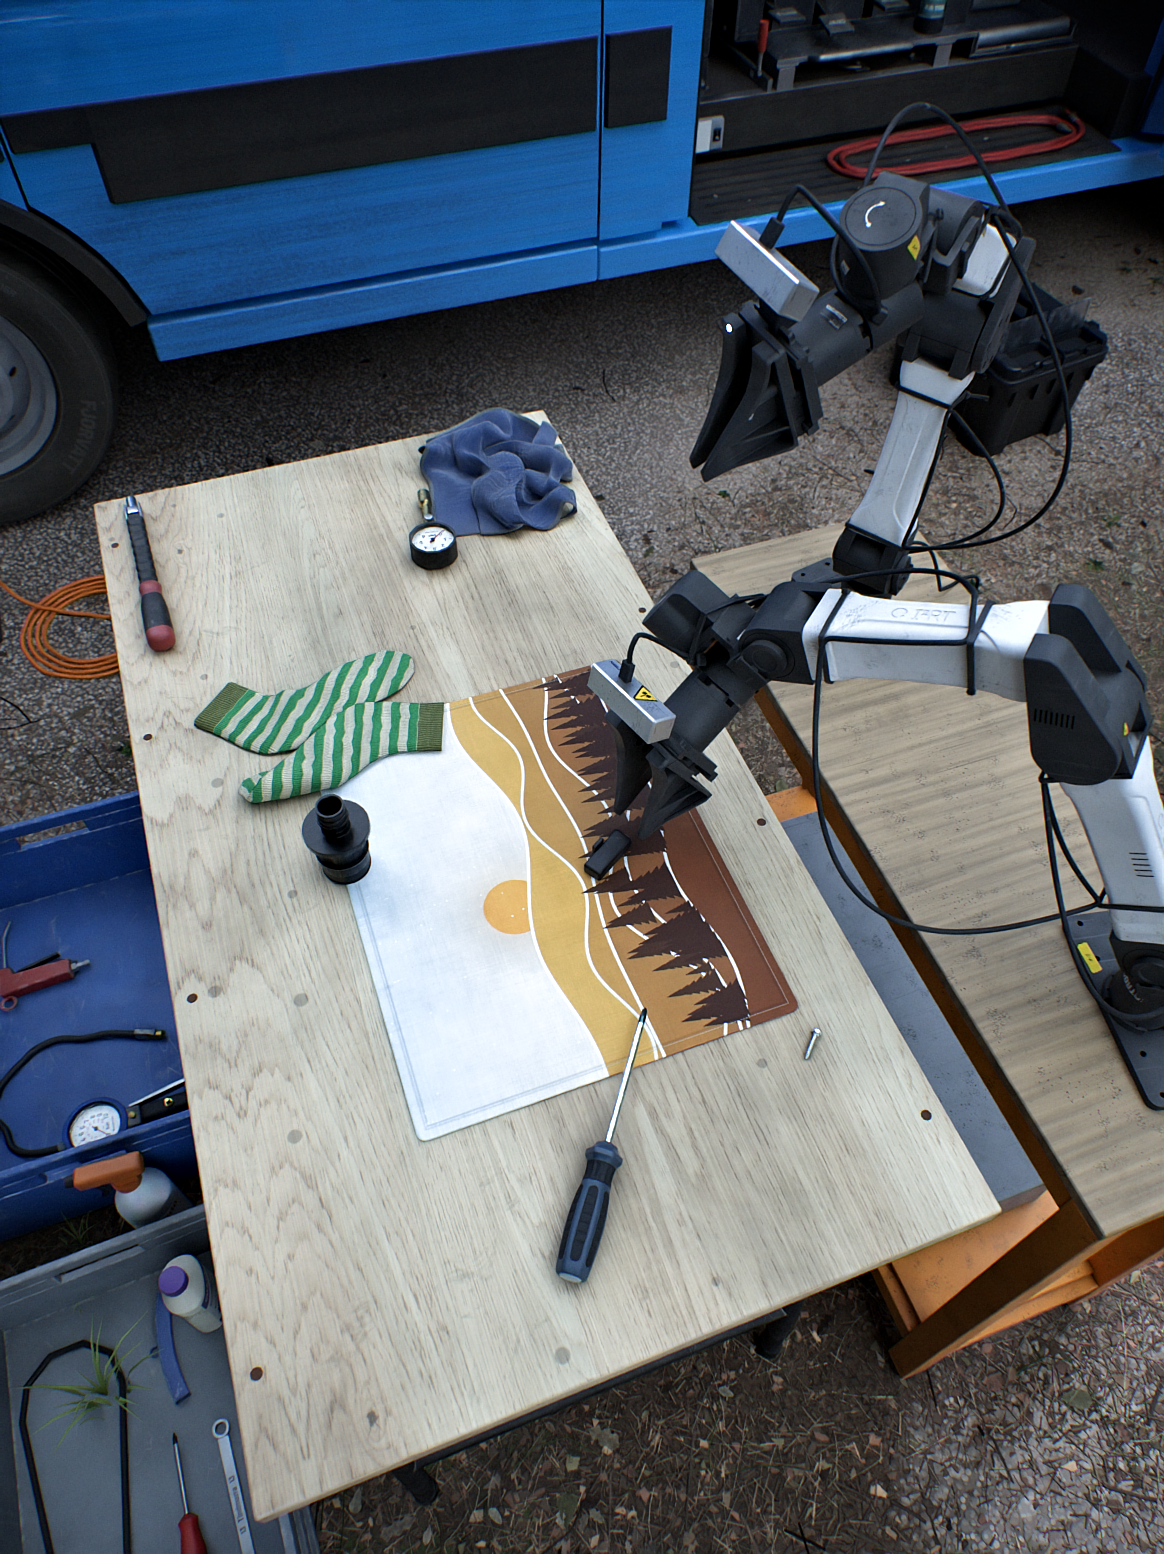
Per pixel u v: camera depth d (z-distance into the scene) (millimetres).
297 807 1117
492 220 2389
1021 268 886
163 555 1338
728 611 974
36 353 2317
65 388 2382
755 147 2973
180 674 1223
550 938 1028
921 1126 928
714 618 966
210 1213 879
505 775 1141
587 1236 846
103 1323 1565
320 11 1987
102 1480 1452
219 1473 1459
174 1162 1631
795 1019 985
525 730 1178
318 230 2277
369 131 2156
